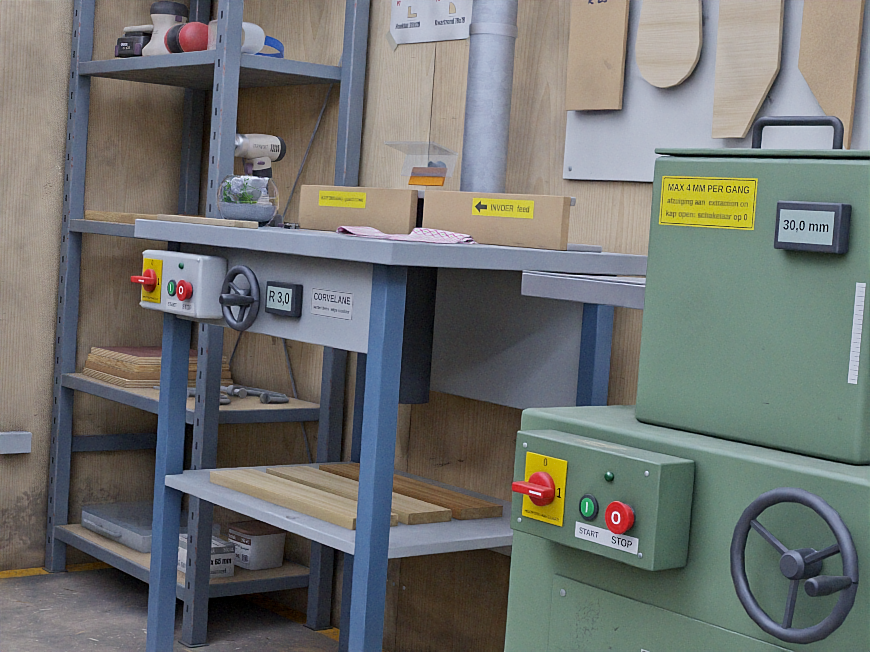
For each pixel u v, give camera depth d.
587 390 2.626
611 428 1.844
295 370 3.561
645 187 2.687
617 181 2.741
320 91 3.491
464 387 2.911
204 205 3.902
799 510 1.619
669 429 1.852
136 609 3.459
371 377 2.346
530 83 2.927
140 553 3.496
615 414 1.968
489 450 3.012
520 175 2.947
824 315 1.675
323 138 3.480
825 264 1.674
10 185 3.635
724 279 1.788
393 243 2.244
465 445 3.070
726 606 1.696
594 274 2.616
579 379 2.642
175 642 3.220
